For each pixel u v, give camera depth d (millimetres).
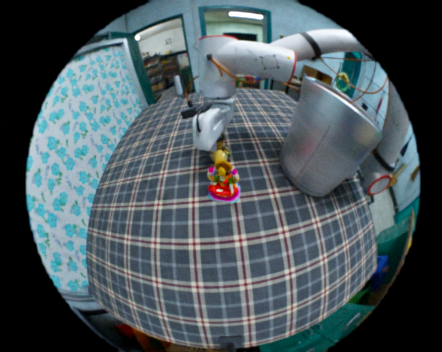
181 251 268
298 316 137
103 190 381
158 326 132
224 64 146
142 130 580
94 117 318
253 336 122
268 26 578
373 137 85
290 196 325
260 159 400
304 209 300
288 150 311
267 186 347
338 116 123
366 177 194
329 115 139
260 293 201
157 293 201
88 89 190
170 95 2993
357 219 246
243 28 1741
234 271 238
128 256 251
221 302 196
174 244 277
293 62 105
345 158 163
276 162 390
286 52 97
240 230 290
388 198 771
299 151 262
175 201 340
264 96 715
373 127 72
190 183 368
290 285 200
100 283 170
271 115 556
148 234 290
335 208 286
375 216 751
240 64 140
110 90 366
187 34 734
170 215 319
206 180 370
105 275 197
